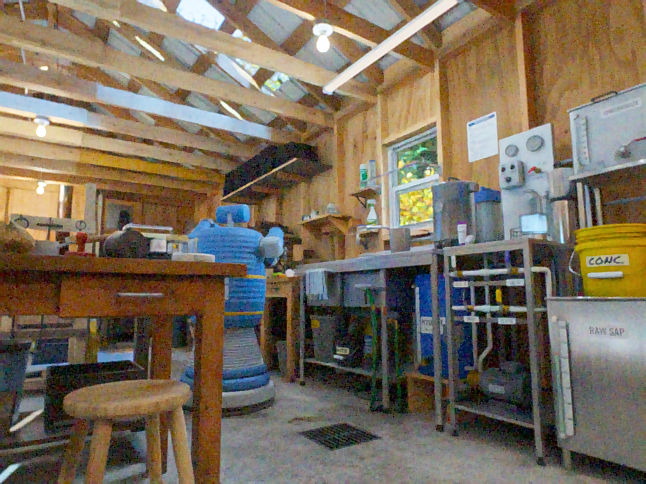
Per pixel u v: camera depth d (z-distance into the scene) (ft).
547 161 7.293
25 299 3.130
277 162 14.127
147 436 3.513
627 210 6.705
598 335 4.969
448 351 6.682
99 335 16.814
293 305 10.798
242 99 11.638
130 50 15.510
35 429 5.316
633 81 6.751
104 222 22.564
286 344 11.242
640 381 4.597
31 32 8.892
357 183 12.622
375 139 12.054
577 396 5.118
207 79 11.125
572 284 6.496
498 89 8.806
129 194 23.282
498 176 8.673
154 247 4.964
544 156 7.343
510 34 8.655
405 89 11.154
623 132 5.699
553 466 5.321
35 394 9.432
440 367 6.807
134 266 3.407
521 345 8.025
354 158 12.829
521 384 6.086
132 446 6.092
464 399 7.089
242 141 18.323
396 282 8.335
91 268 3.235
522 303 8.063
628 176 6.036
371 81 11.596
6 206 20.499
